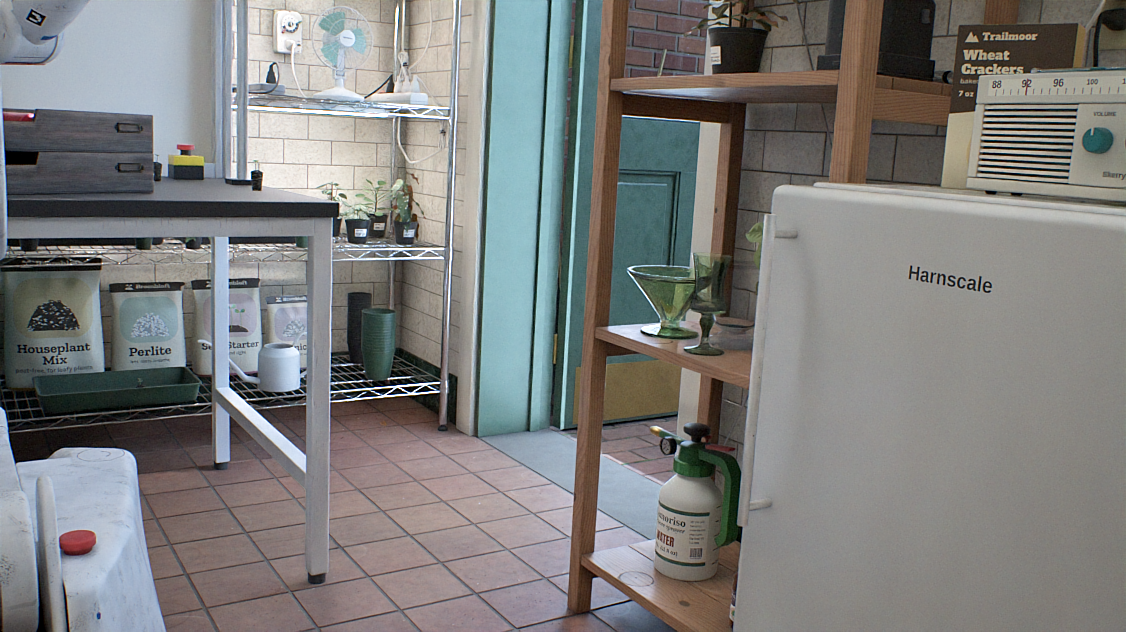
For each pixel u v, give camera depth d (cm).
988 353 85.6
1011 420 84.0
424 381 318.9
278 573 194.1
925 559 92.2
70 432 273.1
